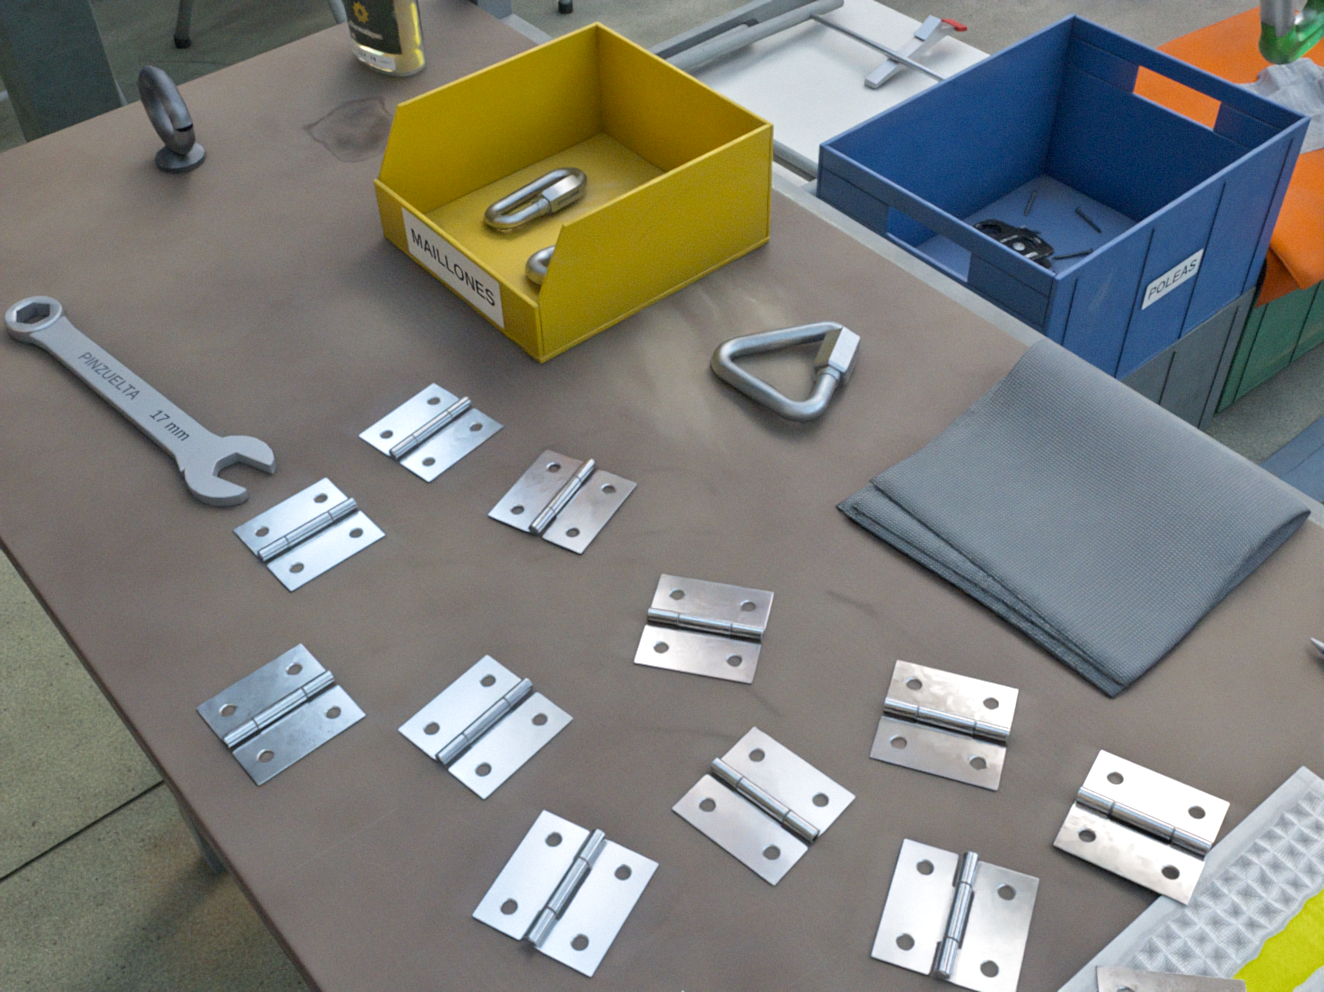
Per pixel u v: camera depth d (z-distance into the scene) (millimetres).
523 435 706
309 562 649
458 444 701
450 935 522
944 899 526
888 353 742
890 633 614
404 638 619
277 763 574
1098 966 503
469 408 720
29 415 724
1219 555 620
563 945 517
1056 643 604
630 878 535
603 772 569
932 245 1666
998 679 596
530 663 608
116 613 632
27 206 854
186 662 612
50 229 837
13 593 1627
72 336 756
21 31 955
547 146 865
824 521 661
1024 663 601
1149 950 508
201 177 871
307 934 524
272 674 605
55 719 1504
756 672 601
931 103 1528
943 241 1671
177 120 842
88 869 1380
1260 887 524
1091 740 574
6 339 767
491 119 826
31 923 1342
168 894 1359
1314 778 556
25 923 1342
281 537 654
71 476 693
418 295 785
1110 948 509
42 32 965
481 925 524
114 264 812
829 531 656
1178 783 556
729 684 597
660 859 541
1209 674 595
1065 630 605
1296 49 483
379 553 653
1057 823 548
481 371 740
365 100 929
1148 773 560
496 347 753
